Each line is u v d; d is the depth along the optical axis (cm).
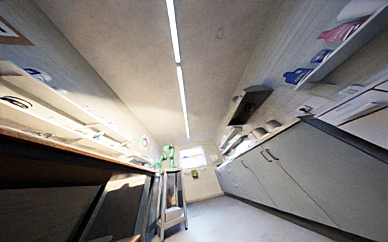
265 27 115.7
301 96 92.3
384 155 38.1
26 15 72.9
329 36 63.9
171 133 315.2
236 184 166.2
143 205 110.0
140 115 216.0
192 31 111.7
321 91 79.2
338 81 70.0
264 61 124.5
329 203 52.5
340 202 48.4
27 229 58.0
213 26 111.3
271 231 75.9
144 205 112.0
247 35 124.6
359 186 42.0
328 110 47.7
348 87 64.1
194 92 188.2
